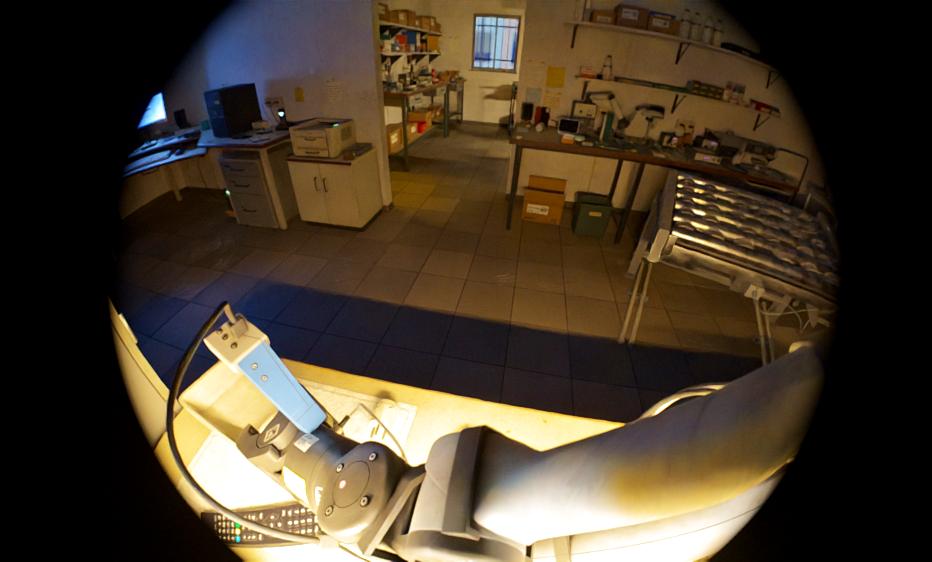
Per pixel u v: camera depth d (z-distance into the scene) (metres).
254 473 0.430
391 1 4.005
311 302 1.917
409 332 1.766
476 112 6.476
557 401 1.463
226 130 2.223
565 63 2.564
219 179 3.090
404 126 3.637
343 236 2.579
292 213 2.740
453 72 5.537
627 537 0.179
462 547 0.136
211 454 0.440
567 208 3.279
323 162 2.297
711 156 2.218
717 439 0.096
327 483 0.202
